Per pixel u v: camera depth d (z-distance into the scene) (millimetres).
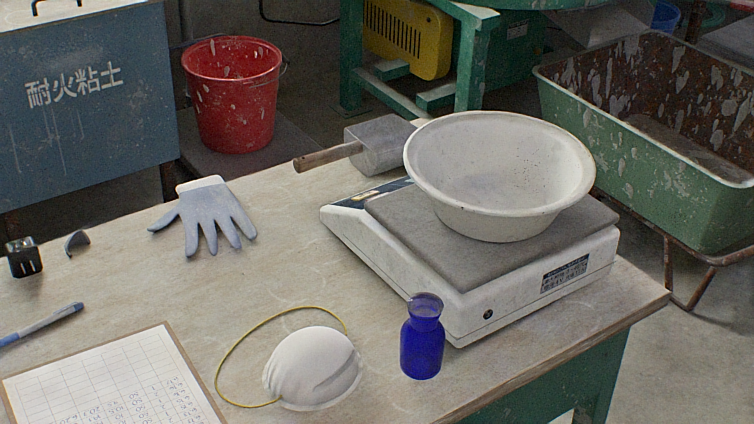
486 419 1244
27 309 1240
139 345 1185
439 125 1298
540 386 1289
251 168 2809
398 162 1525
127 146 2469
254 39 2918
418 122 1690
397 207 1267
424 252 1187
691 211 2318
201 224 1388
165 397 1114
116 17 2263
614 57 2802
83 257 1336
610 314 1270
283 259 1347
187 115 3062
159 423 1080
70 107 2312
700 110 2786
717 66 2715
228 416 1097
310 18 3387
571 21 2605
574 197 1149
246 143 2849
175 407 1101
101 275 1304
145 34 2333
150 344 1188
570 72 2706
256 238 1386
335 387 1116
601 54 2762
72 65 2258
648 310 1303
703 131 2789
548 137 1292
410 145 1250
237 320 1236
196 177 2866
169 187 2642
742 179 2665
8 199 2339
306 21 3384
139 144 2489
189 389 1126
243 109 2759
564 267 1241
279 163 2837
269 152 2888
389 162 1509
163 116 2489
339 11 3451
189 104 3175
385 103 3095
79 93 2308
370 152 1496
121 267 1320
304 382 1103
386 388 1143
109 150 2443
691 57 2781
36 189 2372
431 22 2993
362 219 1288
